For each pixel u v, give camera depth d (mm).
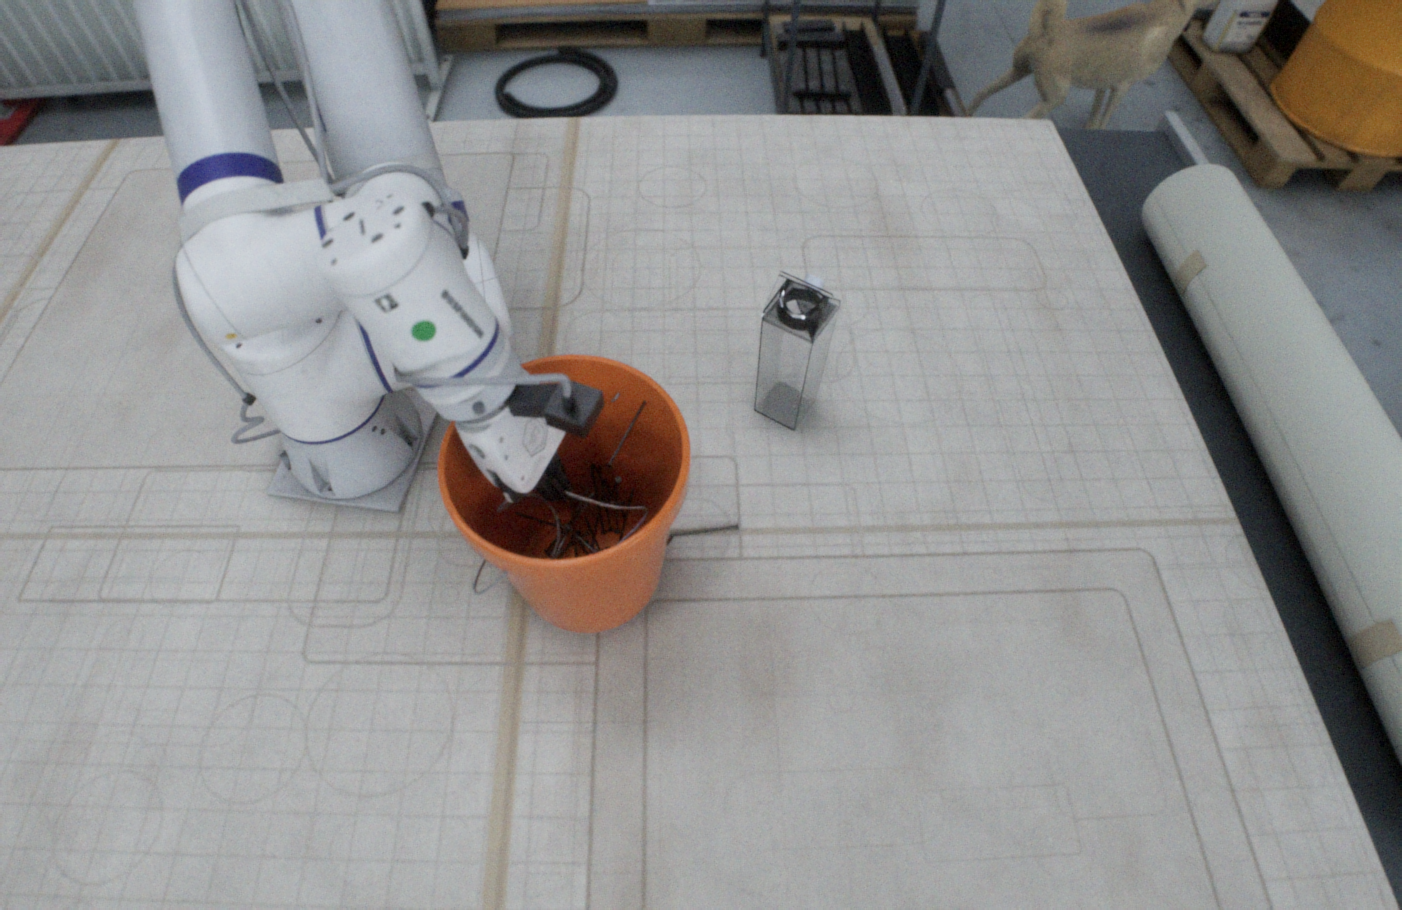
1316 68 2597
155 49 701
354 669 956
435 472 1116
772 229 1395
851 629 985
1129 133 1634
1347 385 1031
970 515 1074
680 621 992
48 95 2946
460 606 1004
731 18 3126
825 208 1428
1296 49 2722
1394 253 2552
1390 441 979
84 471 1119
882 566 1032
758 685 946
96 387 1208
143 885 816
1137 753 893
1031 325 1269
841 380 1205
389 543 1053
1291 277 1151
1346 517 961
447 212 697
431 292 621
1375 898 799
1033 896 812
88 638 975
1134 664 953
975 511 1077
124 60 2852
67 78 2908
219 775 883
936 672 953
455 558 1041
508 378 640
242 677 949
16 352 1253
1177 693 932
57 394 1201
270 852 838
